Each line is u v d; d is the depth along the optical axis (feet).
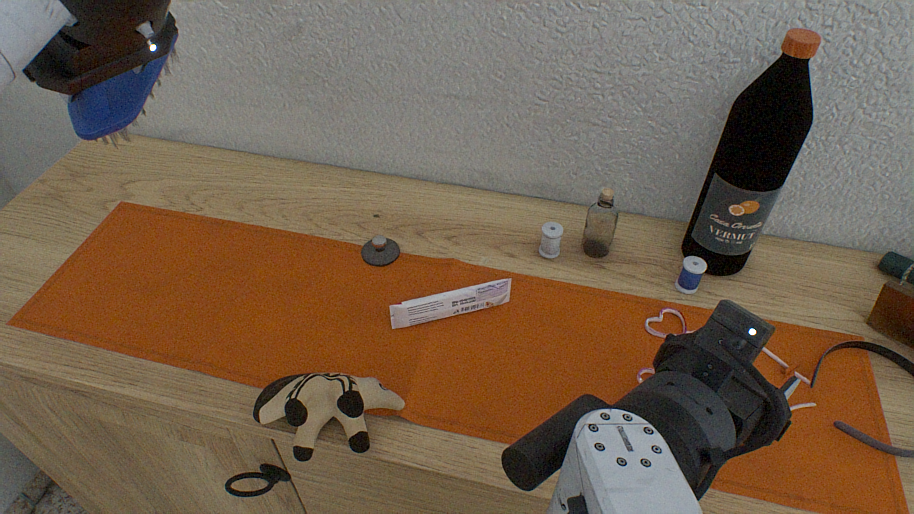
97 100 1.766
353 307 2.462
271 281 2.561
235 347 2.322
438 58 2.569
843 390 2.181
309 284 2.552
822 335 2.358
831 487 1.931
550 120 2.644
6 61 1.024
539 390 2.189
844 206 2.576
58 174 3.091
